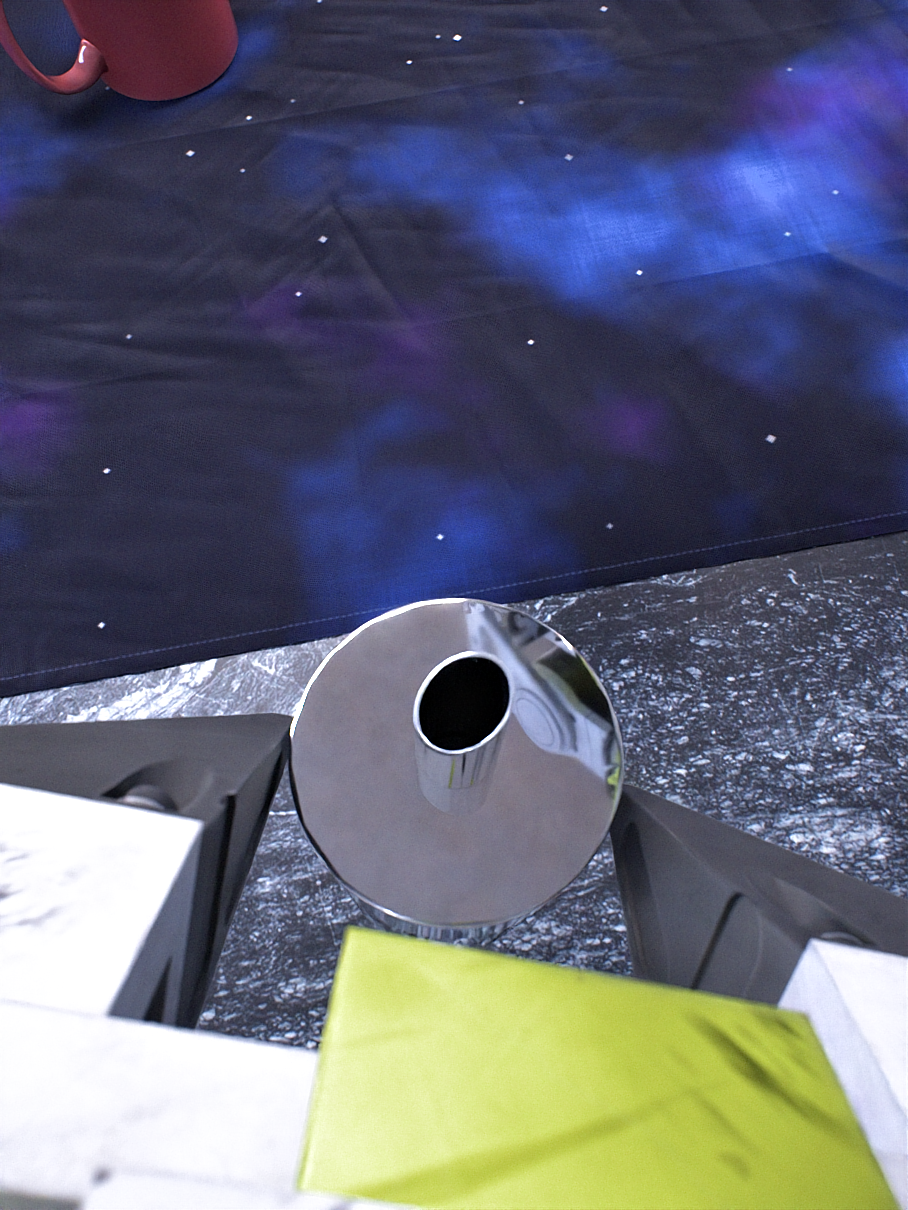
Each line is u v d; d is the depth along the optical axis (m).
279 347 0.379
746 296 0.378
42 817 0.065
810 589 0.331
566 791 0.117
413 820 0.115
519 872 0.112
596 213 0.397
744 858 0.103
